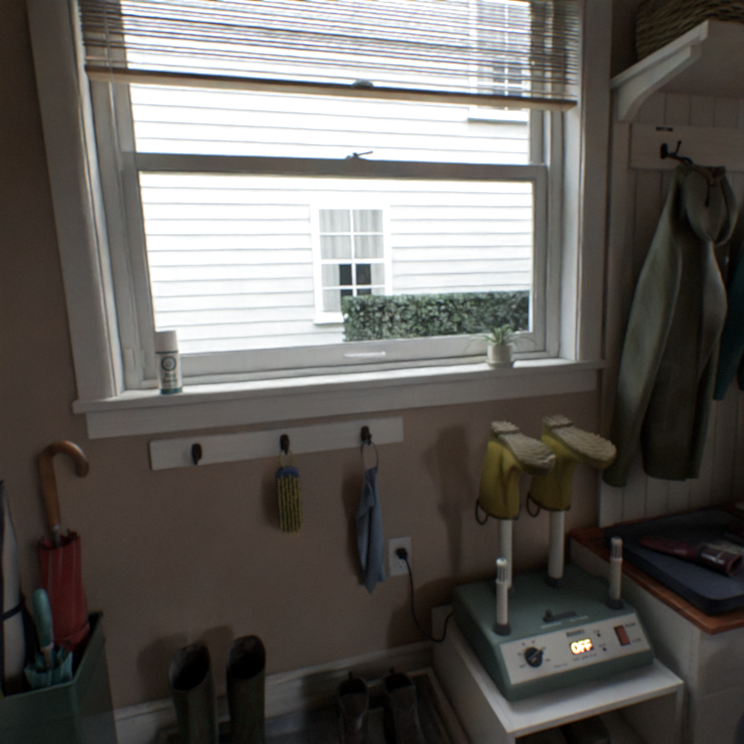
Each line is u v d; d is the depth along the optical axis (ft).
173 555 4.042
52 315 3.579
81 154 3.449
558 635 3.744
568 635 3.756
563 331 4.891
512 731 3.330
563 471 4.052
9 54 3.300
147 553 3.986
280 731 4.300
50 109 3.355
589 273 4.605
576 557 4.961
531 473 3.518
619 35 4.408
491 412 4.609
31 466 3.682
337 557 4.416
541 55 4.246
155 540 3.988
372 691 4.565
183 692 3.431
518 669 3.565
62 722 3.159
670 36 3.927
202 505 4.045
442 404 4.422
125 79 3.547
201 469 4.003
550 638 3.723
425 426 4.457
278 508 4.020
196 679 3.879
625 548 4.376
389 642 4.674
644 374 4.474
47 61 3.313
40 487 3.717
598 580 4.429
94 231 3.563
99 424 3.719
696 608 3.720
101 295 3.614
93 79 3.528
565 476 4.068
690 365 4.487
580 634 3.774
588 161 4.447
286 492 4.003
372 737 4.215
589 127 4.403
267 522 4.206
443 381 4.337
